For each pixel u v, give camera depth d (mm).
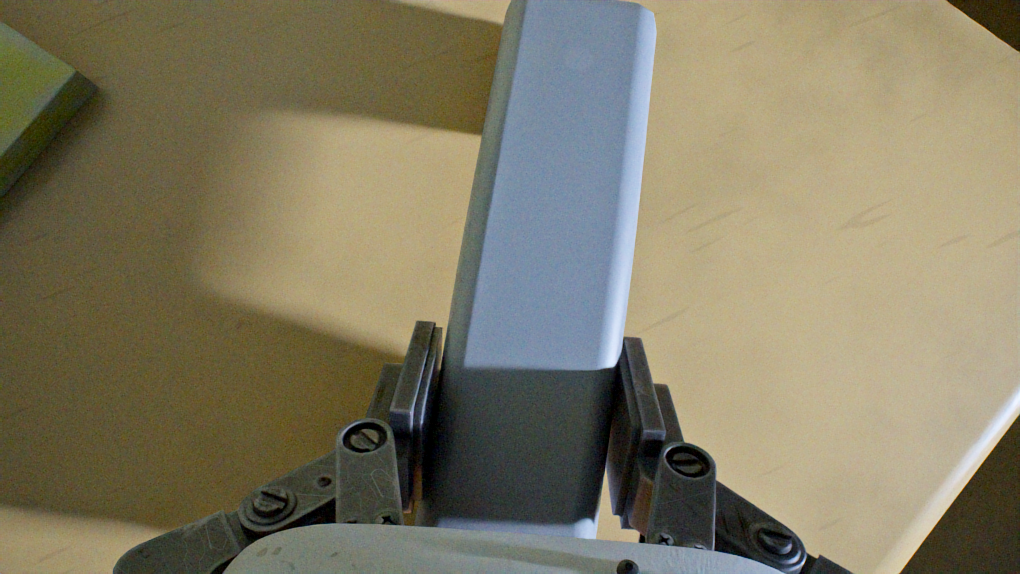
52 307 199
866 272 202
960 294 201
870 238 205
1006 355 197
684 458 138
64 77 204
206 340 197
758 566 107
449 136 211
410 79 216
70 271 201
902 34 220
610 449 167
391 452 132
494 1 222
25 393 193
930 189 208
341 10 221
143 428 191
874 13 221
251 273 201
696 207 206
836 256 203
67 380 194
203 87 214
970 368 196
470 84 215
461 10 221
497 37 219
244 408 193
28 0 221
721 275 202
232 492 187
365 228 205
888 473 189
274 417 192
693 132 212
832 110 214
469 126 212
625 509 153
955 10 222
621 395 158
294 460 189
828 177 209
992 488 912
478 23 220
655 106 214
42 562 183
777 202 207
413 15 221
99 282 200
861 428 192
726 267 202
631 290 201
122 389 194
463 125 212
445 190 207
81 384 194
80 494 187
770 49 218
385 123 212
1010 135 212
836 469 190
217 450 190
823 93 215
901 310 200
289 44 218
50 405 192
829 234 205
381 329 198
